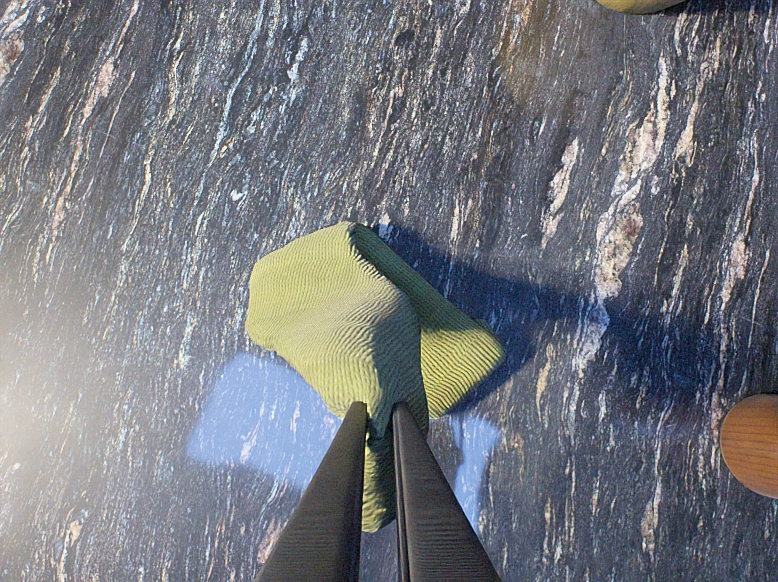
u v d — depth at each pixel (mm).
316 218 321
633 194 320
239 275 316
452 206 321
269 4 343
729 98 329
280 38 339
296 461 300
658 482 295
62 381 308
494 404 303
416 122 329
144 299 315
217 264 318
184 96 334
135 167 328
